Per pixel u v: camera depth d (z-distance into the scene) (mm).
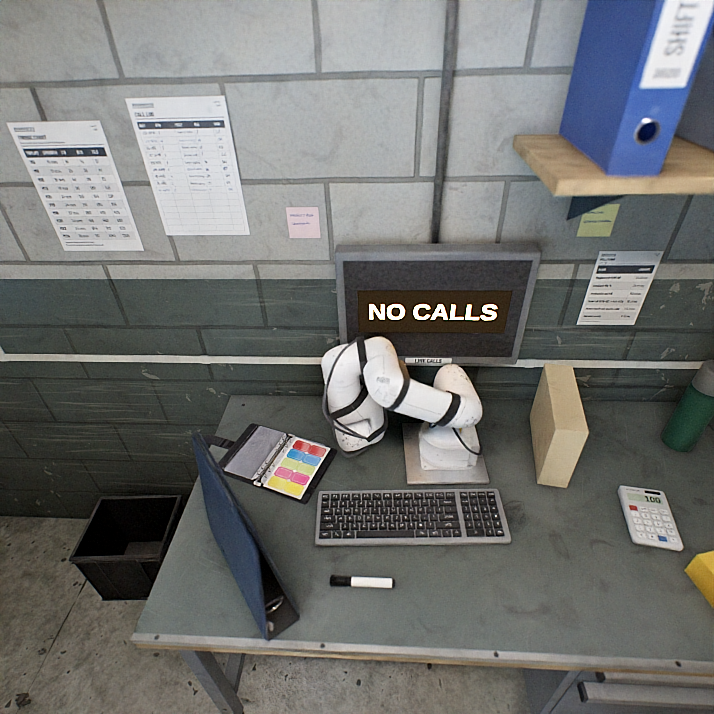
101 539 1642
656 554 980
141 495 1802
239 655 1345
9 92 939
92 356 1363
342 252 1011
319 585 949
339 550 1009
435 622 885
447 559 985
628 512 1045
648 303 1154
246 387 1411
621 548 993
